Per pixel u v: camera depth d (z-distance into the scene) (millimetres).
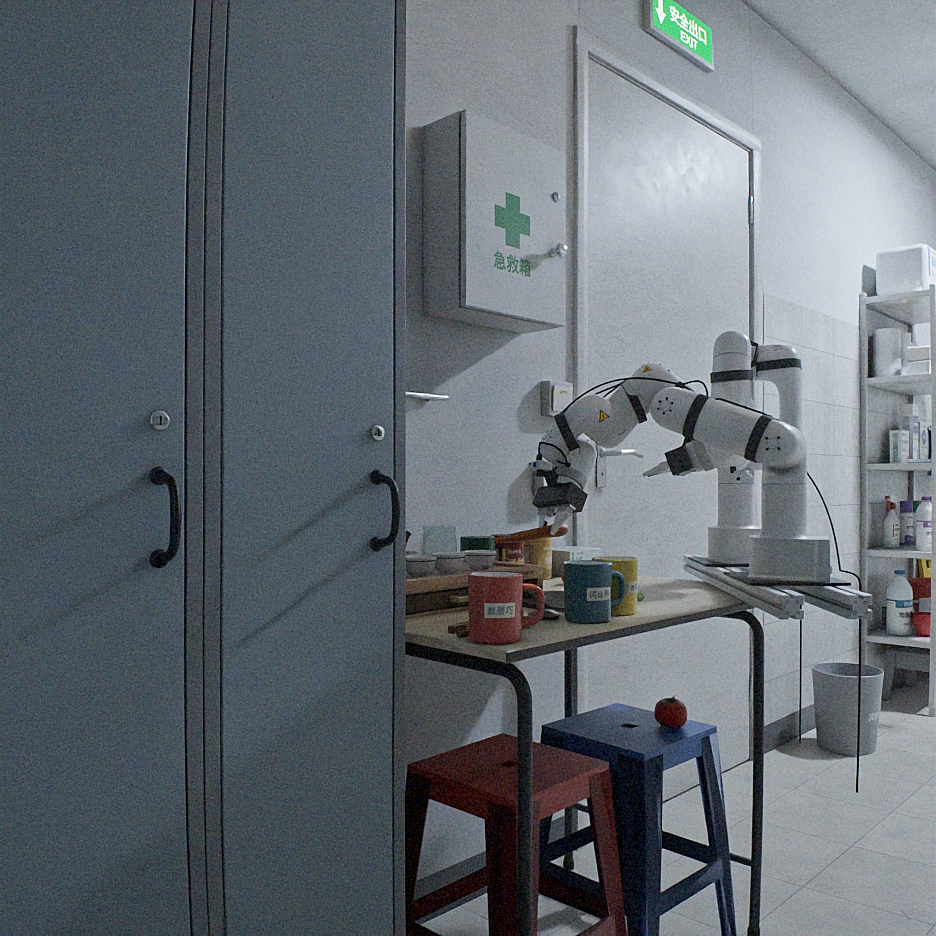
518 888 1186
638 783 1523
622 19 2311
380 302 1127
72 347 844
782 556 1506
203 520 949
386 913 1132
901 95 3492
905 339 3598
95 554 861
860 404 3526
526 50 2022
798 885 1924
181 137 926
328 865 1065
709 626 2639
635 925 1500
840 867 2009
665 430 2462
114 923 865
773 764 2788
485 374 1918
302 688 1039
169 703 917
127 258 884
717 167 2682
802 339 3119
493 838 1317
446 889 1555
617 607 1387
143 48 892
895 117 3718
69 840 835
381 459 1128
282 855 1017
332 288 1072
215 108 956
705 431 1497
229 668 968
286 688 1022
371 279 1117
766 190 2922
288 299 1026
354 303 1097
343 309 1084
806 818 2326
